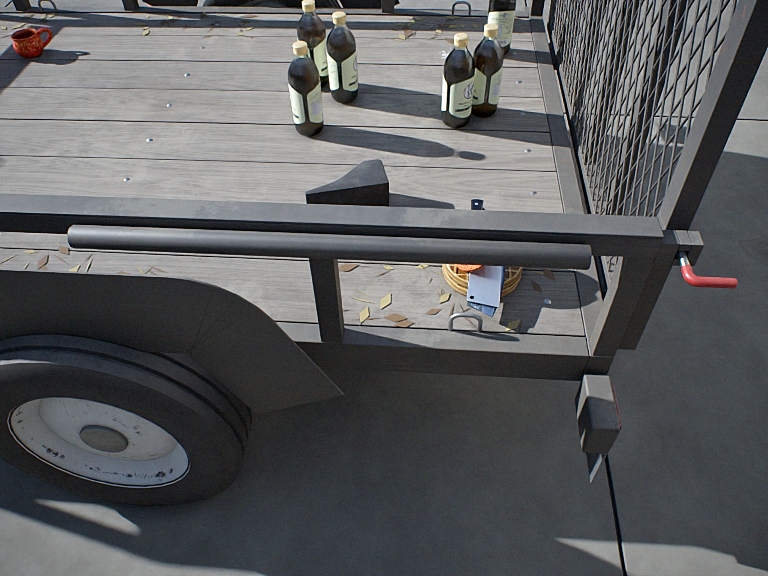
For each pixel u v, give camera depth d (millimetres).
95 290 1073
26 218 1110
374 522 1526
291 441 1679
